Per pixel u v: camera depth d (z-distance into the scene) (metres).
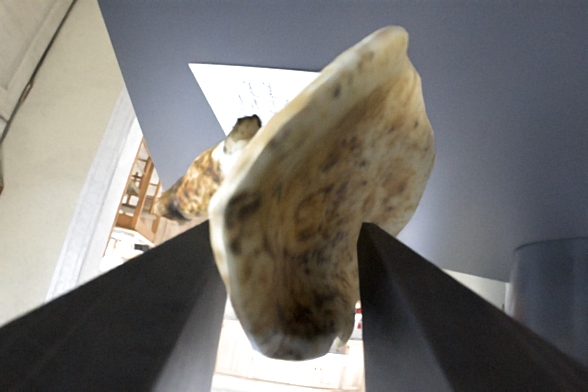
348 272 0.078
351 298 0.072
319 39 0.180
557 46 0.147
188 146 0.359
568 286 0.383
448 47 0.165
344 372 4.795
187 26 0.186
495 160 0.262
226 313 4.944
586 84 0.164
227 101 0.258
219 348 4.498
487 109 0.205
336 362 4.706
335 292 0.068
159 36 0.198
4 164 0.776
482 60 0.167
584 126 0.196
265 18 0.172
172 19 0.182
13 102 0.767
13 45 0.717
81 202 0.785
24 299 0.715
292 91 0.230
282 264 0.054
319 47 0.186
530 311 0.417
